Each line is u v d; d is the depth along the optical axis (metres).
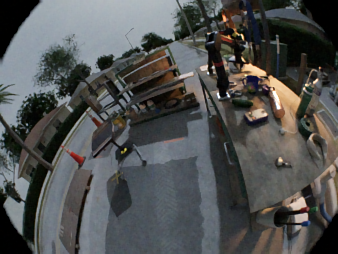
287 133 0.337
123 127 2.815
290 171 0.241
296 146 0.274
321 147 0.158
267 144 0.373
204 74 1.117
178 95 2.576
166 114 2.358
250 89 0.592
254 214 0.645
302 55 0.493
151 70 2.115
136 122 2.546
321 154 0.146
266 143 0.378
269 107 0.483
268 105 0.495
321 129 0.186
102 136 1.419
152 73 2.016
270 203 0.223
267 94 0.540
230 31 0.546
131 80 2.286
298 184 0.185
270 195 0.242
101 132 1.538
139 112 2.818
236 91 0.688
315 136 0.195
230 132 0.510
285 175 0.247
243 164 0.380
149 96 2.274
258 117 0.448
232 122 0.544
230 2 0.462
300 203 0.330
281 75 1.383
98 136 1.494
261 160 0.348
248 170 0.353
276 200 0.215
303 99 0.249
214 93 0.789
